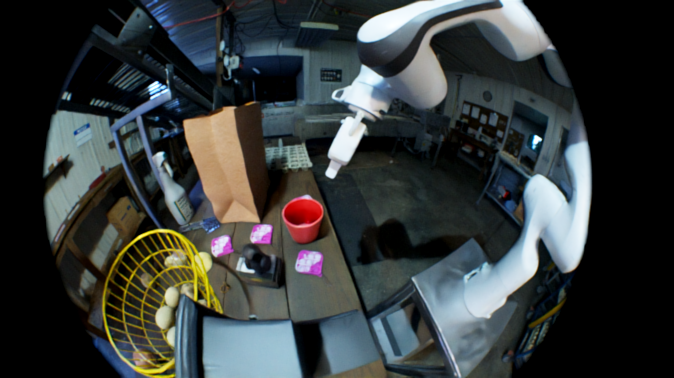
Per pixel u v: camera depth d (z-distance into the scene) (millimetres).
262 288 304
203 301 220
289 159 807
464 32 705
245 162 374
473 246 373
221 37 926
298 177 722
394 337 458
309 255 379
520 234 128
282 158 884
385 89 230
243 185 405
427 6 63
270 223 485
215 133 326
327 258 382
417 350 401
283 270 351
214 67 2640
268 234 436
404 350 380
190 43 1280
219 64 1070
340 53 2602
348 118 226
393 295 423
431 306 254
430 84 151
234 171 379
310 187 655
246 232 448
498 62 751
